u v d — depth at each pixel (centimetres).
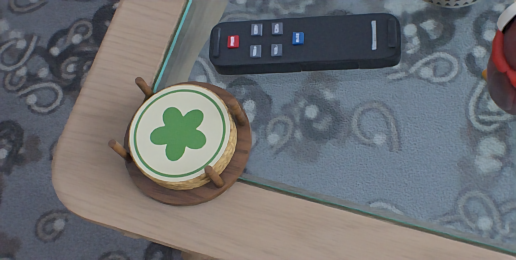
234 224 57.8
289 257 55.9
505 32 48.6
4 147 116.3
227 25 62.5
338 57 59.3
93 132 63.6
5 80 121.4
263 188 58.8
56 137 115.2
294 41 60.3
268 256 56.3
